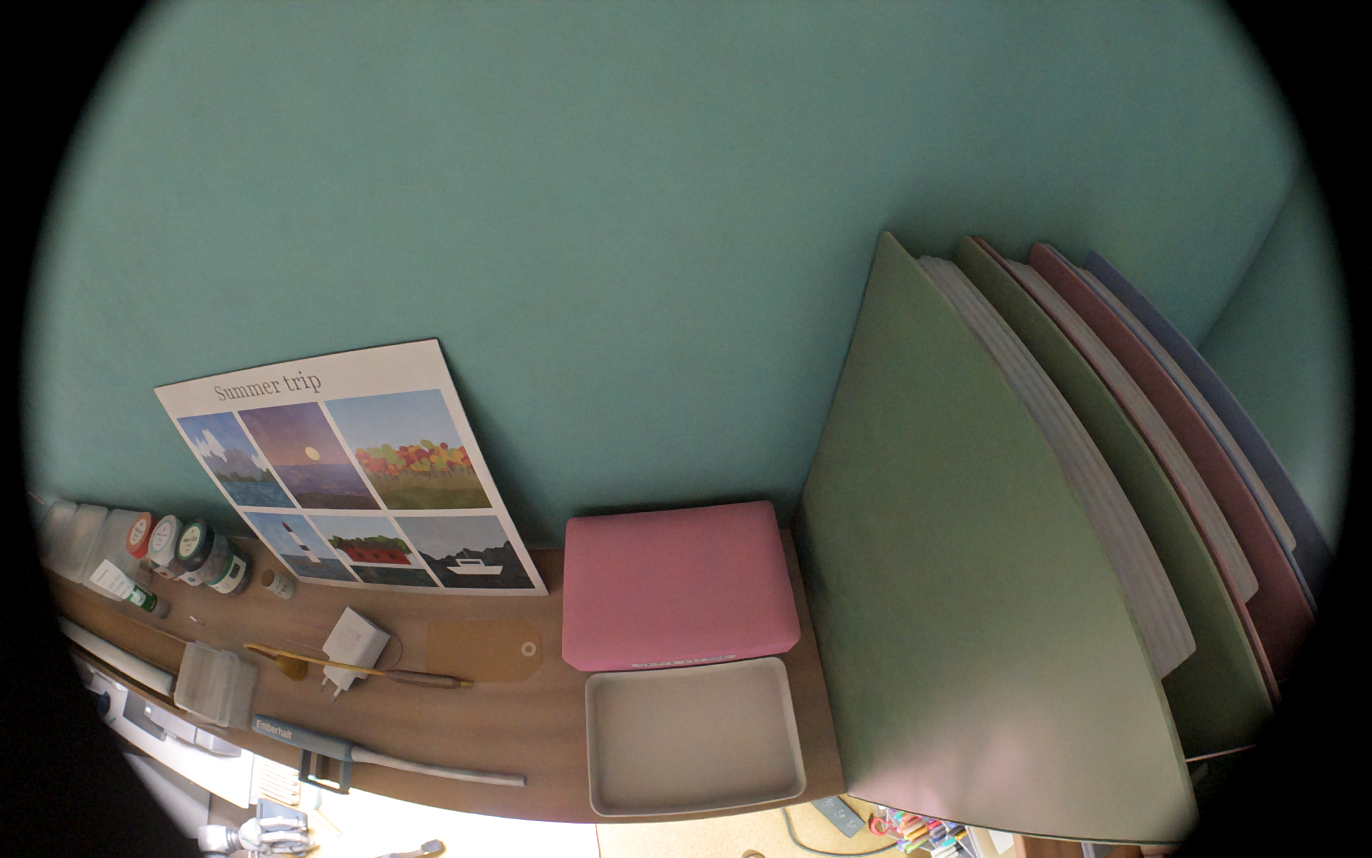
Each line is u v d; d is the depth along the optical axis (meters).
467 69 0.123
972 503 0.136
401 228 0.163
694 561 0.307
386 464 0.252
